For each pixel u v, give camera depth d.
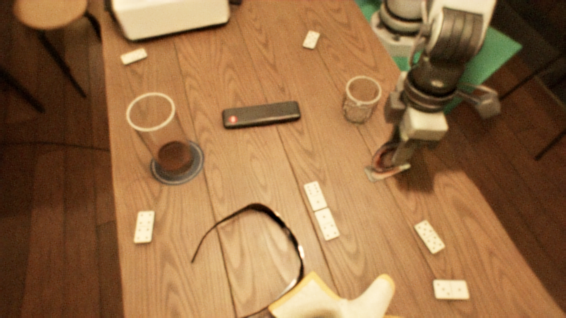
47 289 1.417
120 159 0.607
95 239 1.524
